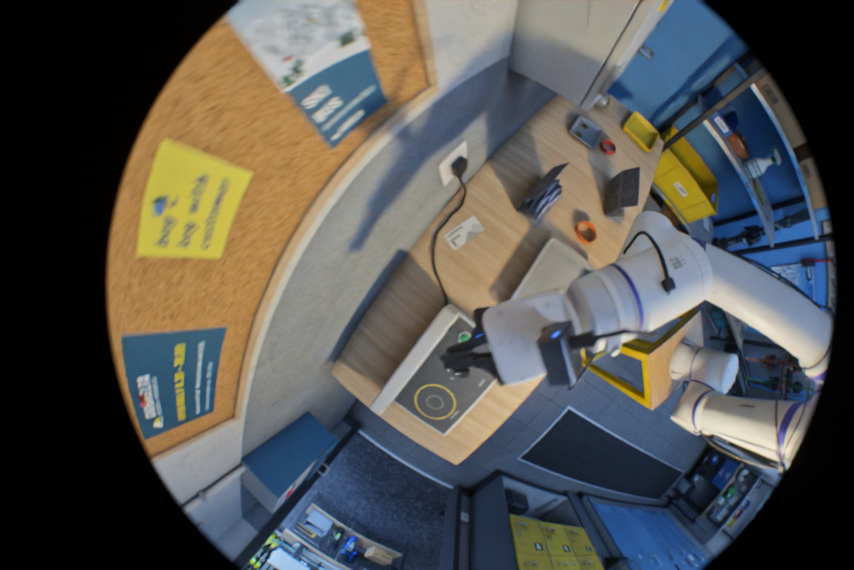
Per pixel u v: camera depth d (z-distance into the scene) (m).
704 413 0.307
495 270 0.540
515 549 0.575
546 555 0.541
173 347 0.053
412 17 0.077
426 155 0.306
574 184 0.550
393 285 0.538
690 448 1.382
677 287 0.157
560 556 0.534
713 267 0.191
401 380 0.406
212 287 0.090
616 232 0.546
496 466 1.403
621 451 1.397
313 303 0.289
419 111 0.212
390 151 0.230
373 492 1.376
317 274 0.261
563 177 0.551
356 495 1.369
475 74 0.220
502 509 0.945
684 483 1.232
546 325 0.216
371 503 1.367
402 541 1.332
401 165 0.273
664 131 0.824
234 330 0.130
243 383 0.160
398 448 1.406
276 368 0.260
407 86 0.147
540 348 0.145
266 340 0.210
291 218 0.148
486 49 0.183
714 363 0.395
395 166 0.263
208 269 0.081
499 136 0.489
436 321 0.410
